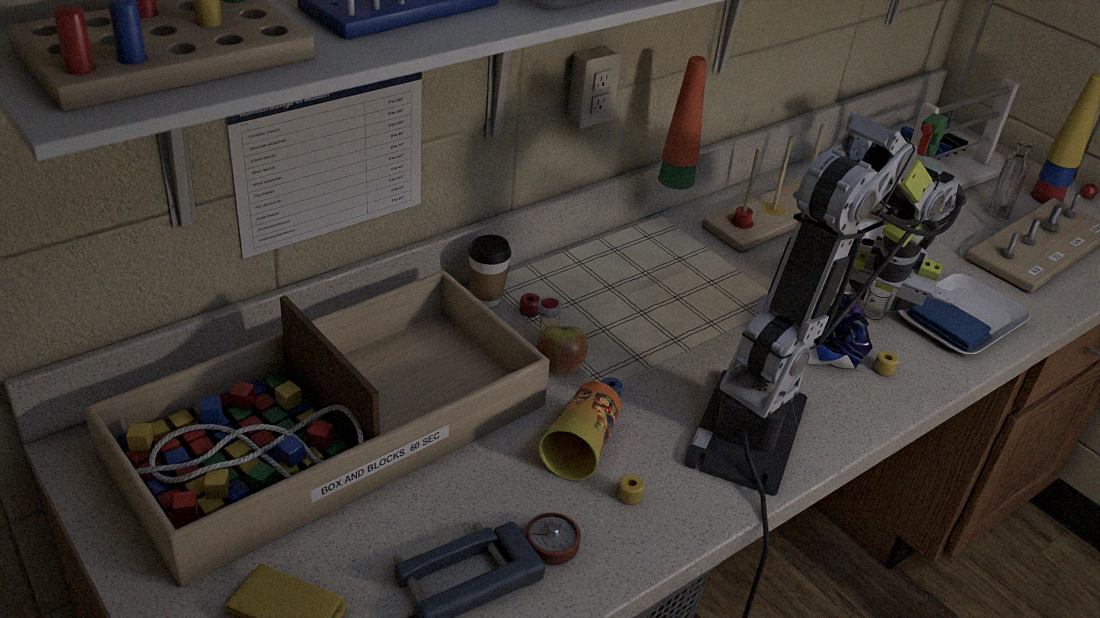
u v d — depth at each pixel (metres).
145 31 1.038
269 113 1.323
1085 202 2.077
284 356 1.445
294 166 1.388
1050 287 1.825
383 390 1.462
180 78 0.998
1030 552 2.349
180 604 1.173
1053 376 1.913
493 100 1.541
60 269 1.262
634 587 1.243
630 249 1.810
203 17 1.053
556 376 1.532
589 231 1.819
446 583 1.225
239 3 1.112
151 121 0.952
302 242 1.468
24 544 1.448
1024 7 2.115
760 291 1.743
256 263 1.438
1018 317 1.733
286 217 1.425
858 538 2.322
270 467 1.260
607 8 1.252
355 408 1.305
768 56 1.900
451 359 1.526
